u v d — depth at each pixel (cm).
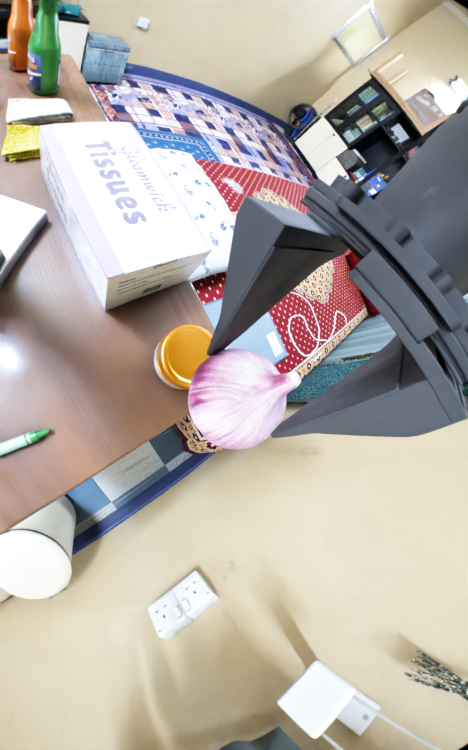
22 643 21.3
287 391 9.9
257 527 47.7
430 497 30.4
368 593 21.8
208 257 56.7
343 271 130.2
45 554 36.1
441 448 38.2
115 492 80.3
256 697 12.3
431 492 31.2
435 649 8.9
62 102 14.4
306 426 9.0
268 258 6.8
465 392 36.1
